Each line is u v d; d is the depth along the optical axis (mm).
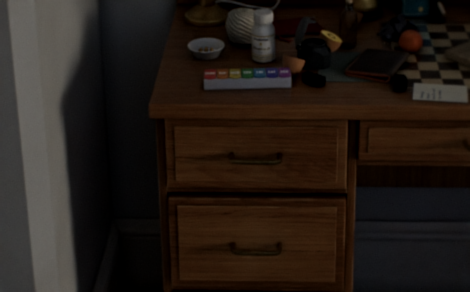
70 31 2415
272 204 2304
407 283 2999
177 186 2300
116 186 2959
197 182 2294
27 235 2223
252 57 2406
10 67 2087
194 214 2320
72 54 2439
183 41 2519
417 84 2274
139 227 2988
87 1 2610
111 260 2856
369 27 2576
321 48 2345
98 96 2764
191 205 2315
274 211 2307
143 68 2826
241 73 2280
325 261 2346
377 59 2364
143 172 2939
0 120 2129
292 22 2599
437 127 2219
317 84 2274
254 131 2241
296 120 2230
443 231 2943
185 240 2345
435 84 2273
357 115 2200
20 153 2154
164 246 2376
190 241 2345
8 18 2050
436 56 2411
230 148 2258
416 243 2951
